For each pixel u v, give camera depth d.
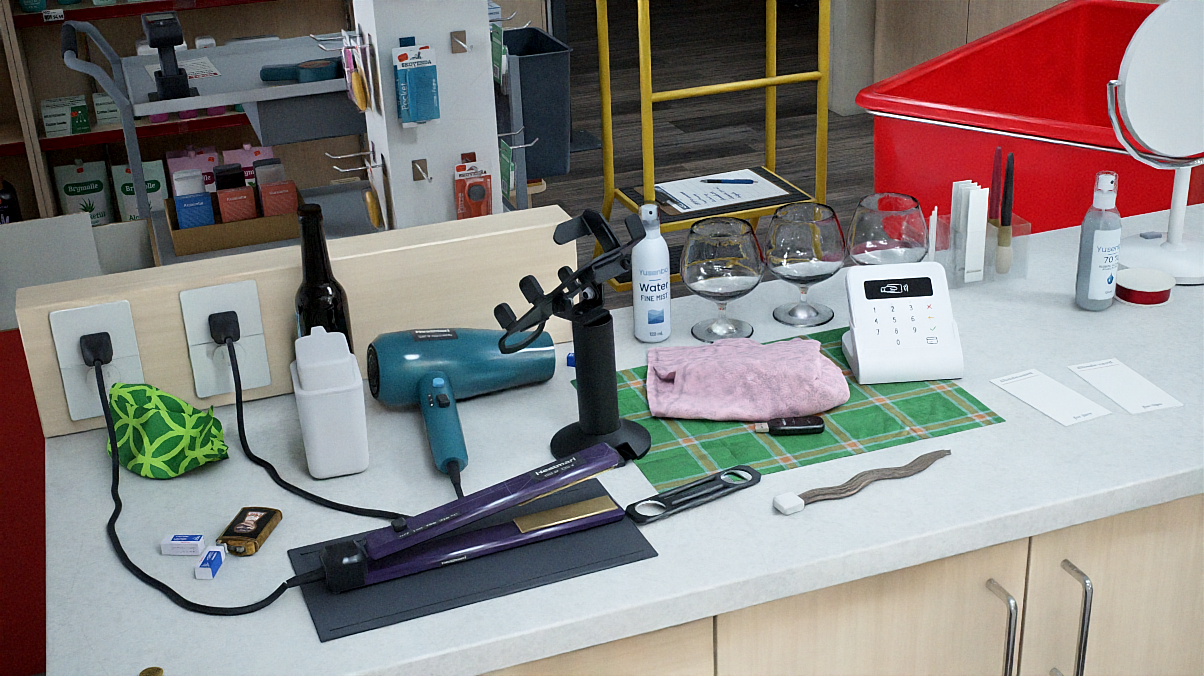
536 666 1.221
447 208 2.752
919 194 2.763
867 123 5.722
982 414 1.479
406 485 1.399
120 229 2.905
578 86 6.458
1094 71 3.474
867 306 1.573
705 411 1.485
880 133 2.769
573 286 1.456
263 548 1.306
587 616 1.189
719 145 5.537
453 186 2.740
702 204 3.353
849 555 1.259
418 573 1.252
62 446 1.505
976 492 1.340
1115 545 1.402
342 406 1.381
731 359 1.530
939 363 1.545
